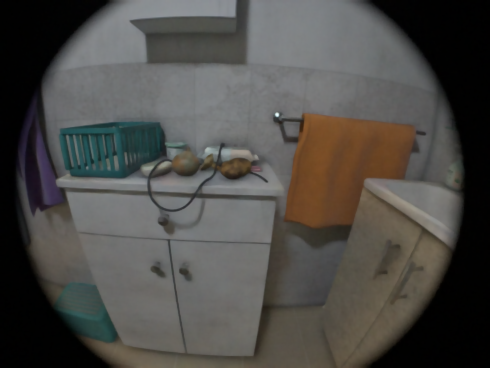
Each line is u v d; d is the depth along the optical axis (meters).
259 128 0.732
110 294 0.617
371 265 0.587
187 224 0.518
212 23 0.543
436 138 0.722
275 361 0.788
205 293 0.609
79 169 0.475
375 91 0.684
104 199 0.490
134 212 0.504
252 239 0.537
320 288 1.028
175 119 0.717
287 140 0.749
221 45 0.636
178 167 0.495
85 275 0.991
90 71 0.645
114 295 0.618
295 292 1.034
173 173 0.547
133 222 0.515
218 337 0.698
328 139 0.639
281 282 1.004
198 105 0.701
